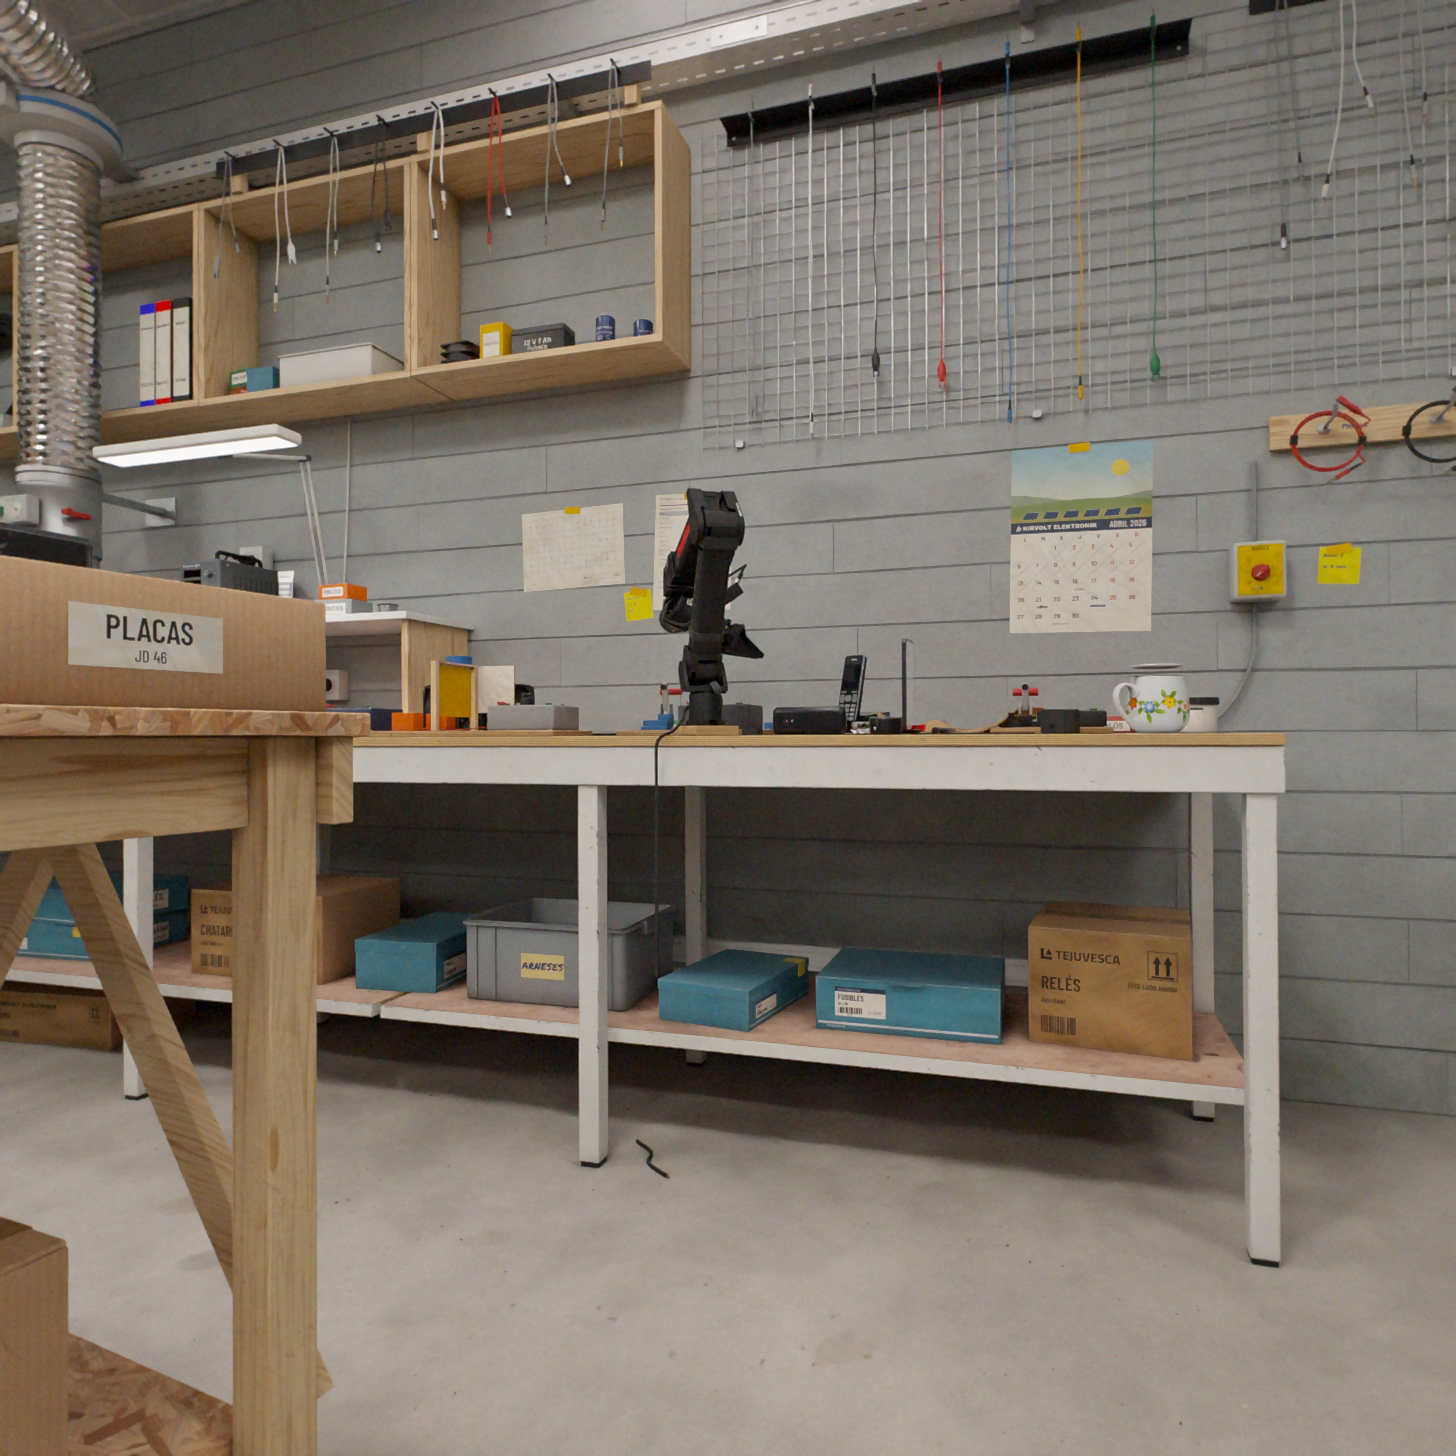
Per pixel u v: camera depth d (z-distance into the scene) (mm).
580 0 2542
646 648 2474
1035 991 1735
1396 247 1970
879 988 1785
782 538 2366
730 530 1653
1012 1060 1637
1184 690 1544
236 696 673
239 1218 732
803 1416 1092
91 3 2889
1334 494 2002
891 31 2250
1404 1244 1454
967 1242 1465
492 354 2444
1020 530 2191
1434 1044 1942
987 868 2211
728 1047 1759
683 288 2387
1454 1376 1155
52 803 603
